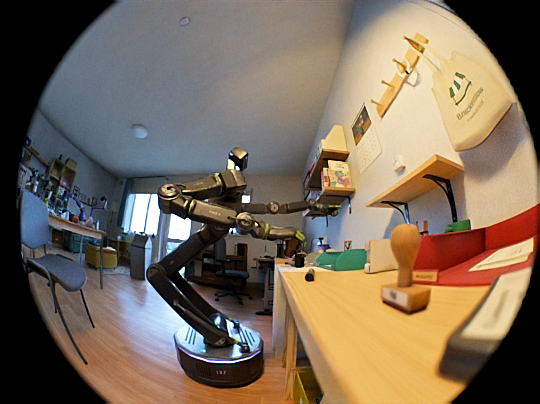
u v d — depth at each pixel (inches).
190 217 20.70
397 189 19.44
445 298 2.97
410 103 19.95
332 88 61.88
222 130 97.18
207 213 21.26
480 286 2.12
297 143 110.08
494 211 6.59
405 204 24.67
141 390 7.38
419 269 6.67
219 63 51.47
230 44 42.83
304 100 73.85
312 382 18.06
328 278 12.80
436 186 16.85
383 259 13.36
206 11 25.20
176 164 135.93
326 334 3.02
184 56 43.75
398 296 3.65
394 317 3.17
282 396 17.24
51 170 39.34
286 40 42.23
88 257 60.89
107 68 28.99
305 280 12.12
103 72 29.43
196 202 21.29
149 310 46.73
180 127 89.99
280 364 30.20
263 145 113.67
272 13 30.12
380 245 13.75
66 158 61.14
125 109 61.98
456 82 7.06
